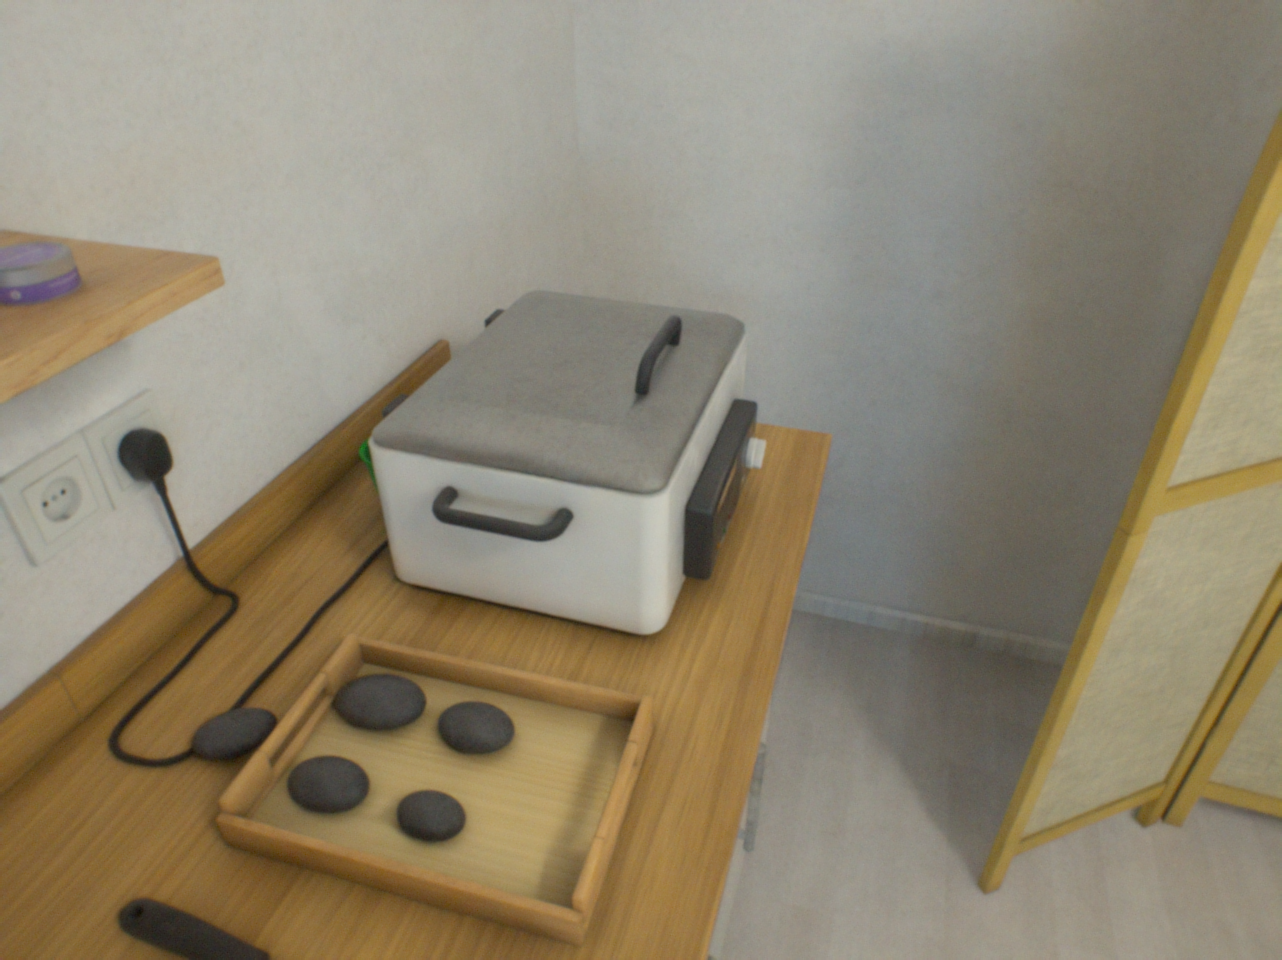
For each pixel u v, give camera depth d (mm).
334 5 989
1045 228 1577
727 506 943
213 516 942
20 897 661
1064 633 2028
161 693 826
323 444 1085
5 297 539
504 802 717
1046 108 1476
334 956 620
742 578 962
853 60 1528
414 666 829
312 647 876
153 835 701
